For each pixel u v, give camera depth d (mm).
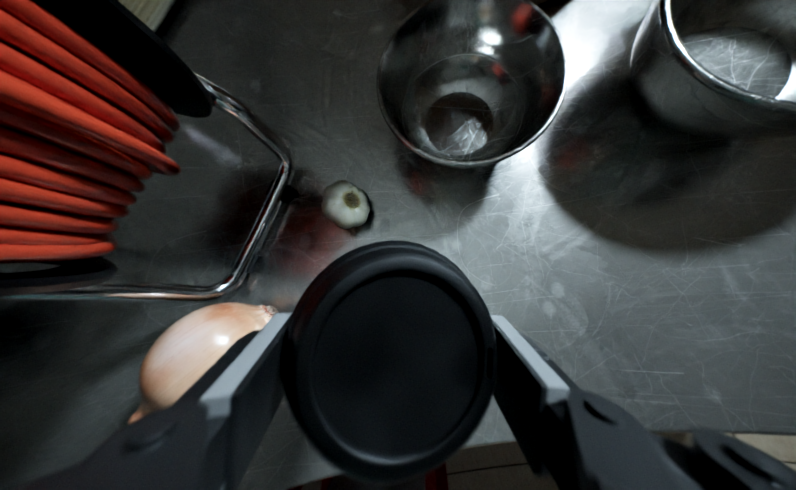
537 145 295
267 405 74
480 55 293
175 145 320
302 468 251
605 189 282
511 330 91
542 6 326
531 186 287
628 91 300
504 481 973
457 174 295
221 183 308
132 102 157
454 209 287
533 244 275
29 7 126
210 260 292
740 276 261
